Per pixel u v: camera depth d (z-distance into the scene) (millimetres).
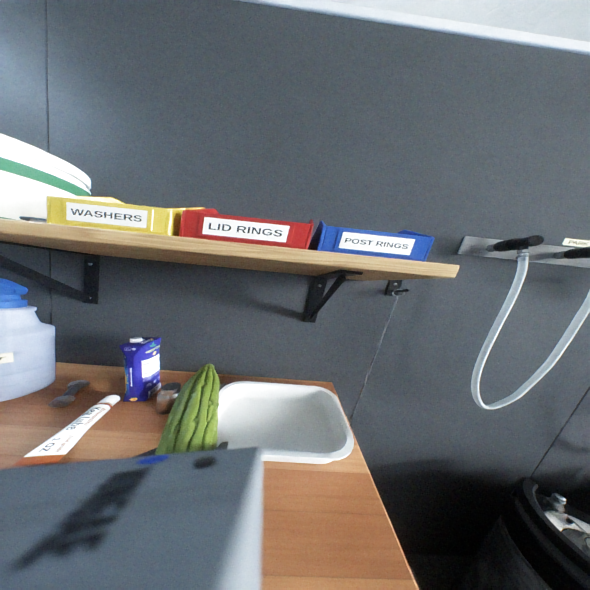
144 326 393
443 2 615
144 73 303
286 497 190
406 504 518
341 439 251
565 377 442
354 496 197
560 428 474
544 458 494
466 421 463
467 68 311
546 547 325
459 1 609
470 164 341
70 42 293
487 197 354
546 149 339
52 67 299
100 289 375
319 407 332
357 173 340
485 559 407
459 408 454
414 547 556
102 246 189
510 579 355
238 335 402
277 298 387
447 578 521
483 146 335
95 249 234
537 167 345
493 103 322
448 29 297
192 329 397
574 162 344
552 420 468
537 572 325
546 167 345
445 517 532
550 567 313
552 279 390
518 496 386
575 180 351
